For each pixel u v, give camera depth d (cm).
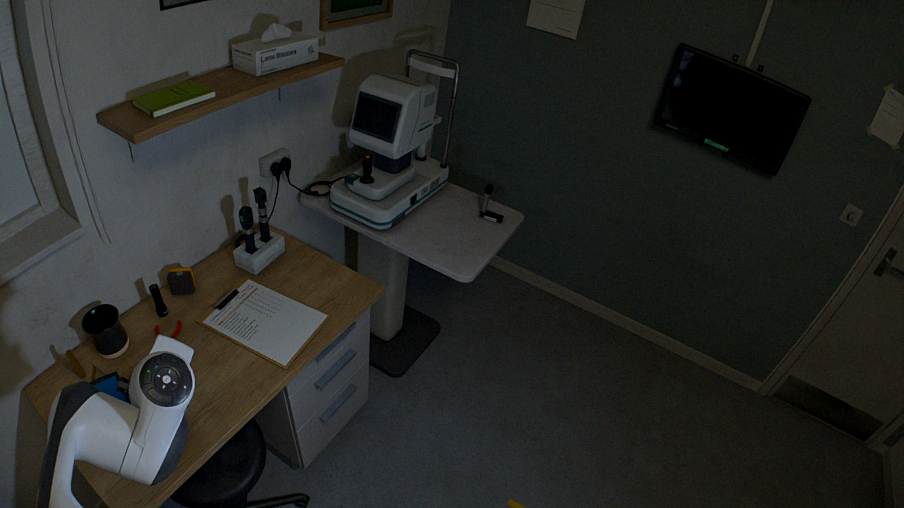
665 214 208.1
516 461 184.7
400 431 189.2
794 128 151.7
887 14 112.6
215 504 104.9
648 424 204.8
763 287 197.7
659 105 177.7
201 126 123.1
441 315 243.1
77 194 96.5
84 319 104.9
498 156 239.5
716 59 155.9
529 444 191.5
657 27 167.7
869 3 115.3
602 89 193.9
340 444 180.7
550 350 233.8
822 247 172.8
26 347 95.6
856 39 125.7
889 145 136.2
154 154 113.0
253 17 120.6
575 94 201.6
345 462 175.0
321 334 128.4
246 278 140.2
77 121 88.8
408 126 148.0
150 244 123.9
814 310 187.6
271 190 162.0
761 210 181.8
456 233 165.5
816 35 134.7
